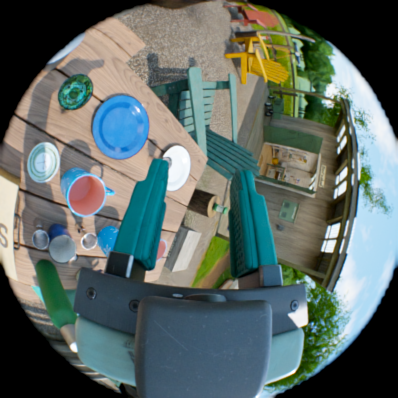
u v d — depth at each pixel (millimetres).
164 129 551
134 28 617
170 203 720
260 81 3352
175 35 978
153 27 739
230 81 1139
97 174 393
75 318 199
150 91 434
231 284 6473
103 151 372
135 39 459
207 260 3664
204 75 1605
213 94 1305
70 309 203
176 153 646
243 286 78
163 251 588
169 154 606
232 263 89
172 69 1205
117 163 440
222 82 1202
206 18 1060
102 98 316
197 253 3024
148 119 457
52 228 282
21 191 197
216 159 1277
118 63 293
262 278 61
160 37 880
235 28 1621
